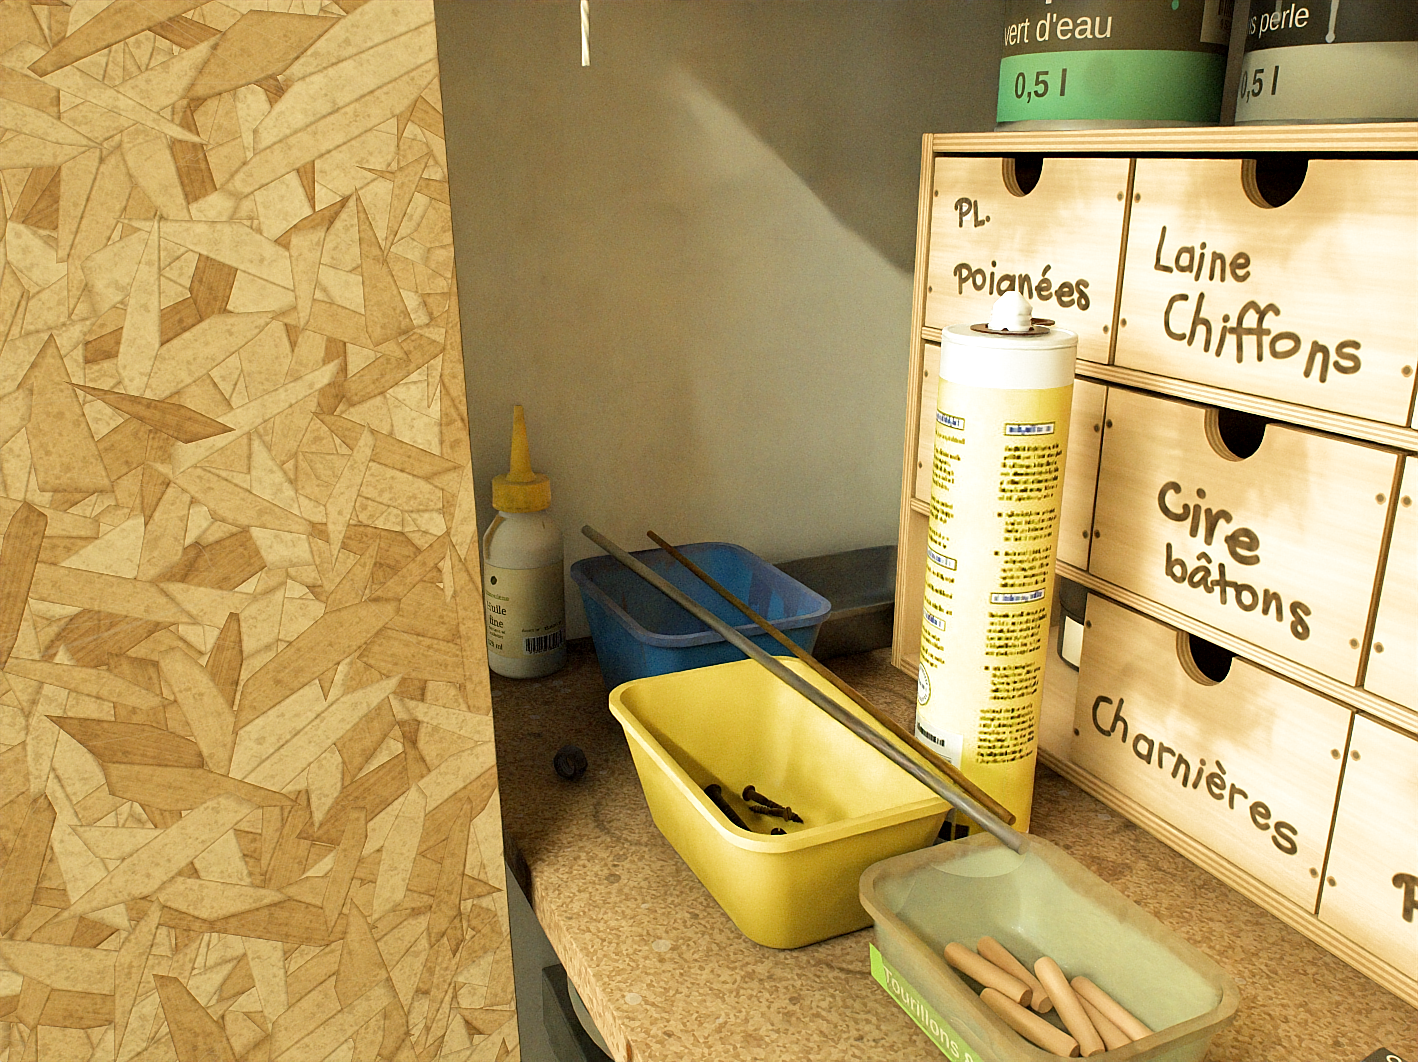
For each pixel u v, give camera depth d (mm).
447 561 443
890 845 426
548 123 635
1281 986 421
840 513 785
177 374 395
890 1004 410
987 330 435
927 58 722
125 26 375
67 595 390
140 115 380
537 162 638
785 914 420
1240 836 473
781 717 542
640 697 516
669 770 444
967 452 437
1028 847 396
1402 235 385
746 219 699
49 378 380
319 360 414
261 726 423
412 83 414
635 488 715
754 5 666
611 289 675
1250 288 440
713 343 711
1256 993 418
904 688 657
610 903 464
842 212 725
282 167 400
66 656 393
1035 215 536
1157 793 511
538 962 778
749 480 748
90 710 398
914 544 660
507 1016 479
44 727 393
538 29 619
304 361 412
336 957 446
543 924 476
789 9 676
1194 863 495
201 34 384
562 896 468
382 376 423
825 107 701
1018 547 442
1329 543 420
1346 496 412
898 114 723
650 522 726
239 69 390
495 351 656
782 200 706
